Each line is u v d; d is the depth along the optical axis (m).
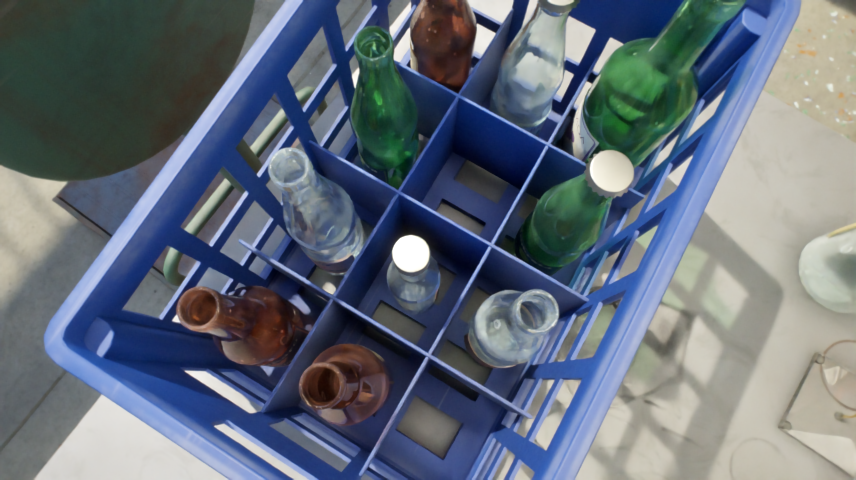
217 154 0.359
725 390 0.566
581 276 0.562
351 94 0.514
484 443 0.541
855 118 1.555
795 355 0.575
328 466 0.391
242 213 0.436
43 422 1.353
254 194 0.438
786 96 1.569
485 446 0.539
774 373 0.571
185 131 0.608
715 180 0.333
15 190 1.488
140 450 0.549
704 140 0.369
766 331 0.581
